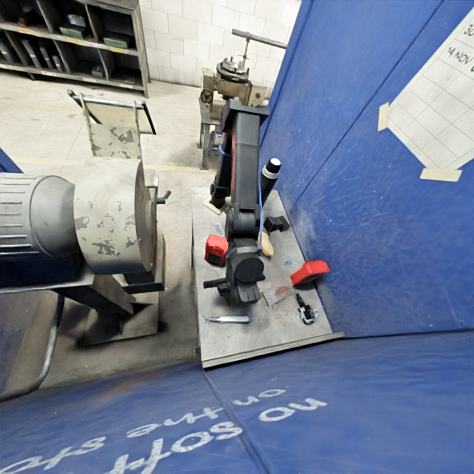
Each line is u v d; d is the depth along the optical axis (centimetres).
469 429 8.9
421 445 8.5
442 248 34.4
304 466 8.6
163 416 19.3
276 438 11.3
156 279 59.5
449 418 10.0
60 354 105.9
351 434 10.3
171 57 292.0
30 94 224.7
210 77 156.4
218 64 159.0
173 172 204.0
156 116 255.8
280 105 88.4
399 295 41.6
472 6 30.0
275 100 91.1
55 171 172.3
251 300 38.2
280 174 90.5
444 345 25.9
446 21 32.9
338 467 8.1
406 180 39.6
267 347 50.6
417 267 38.2
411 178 38.7
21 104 211.8
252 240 40.6
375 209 46.2
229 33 280.1
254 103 181.5
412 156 38.4
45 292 120.3
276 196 89.5
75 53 257.0
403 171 40.1
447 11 32.8
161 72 305.5
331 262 60.7
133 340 116.4
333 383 19.2
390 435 9.6
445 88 33.2
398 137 40.6
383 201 44.3
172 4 247.7
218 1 252.1
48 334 109.5
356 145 50.7
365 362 25.1
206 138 187.4
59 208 36.7
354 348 37.9
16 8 218.0
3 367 93.8
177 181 197.9
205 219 73.3
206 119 175.5
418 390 13.9
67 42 239.3
